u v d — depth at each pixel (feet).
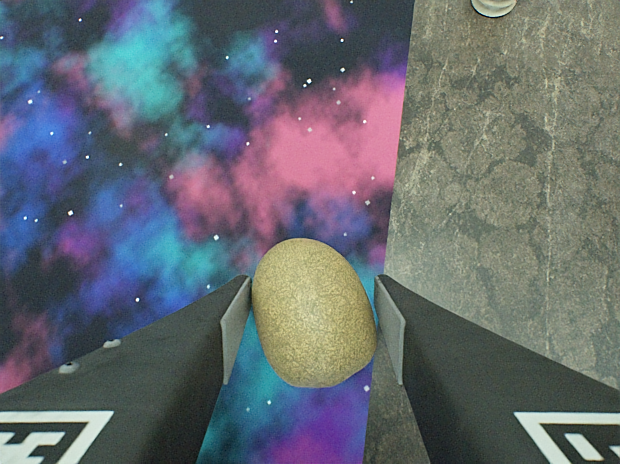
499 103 0.619
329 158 0.607
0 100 0.681
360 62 0.645
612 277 0.542
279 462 0.506
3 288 0.595
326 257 0.431
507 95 0.621
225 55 0.669
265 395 0.528
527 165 0.590
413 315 0.340
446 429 0.233
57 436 0.187
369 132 0.613
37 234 0.613
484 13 0.654
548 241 0.560
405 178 0.600
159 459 0.203
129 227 0.604
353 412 0.514
